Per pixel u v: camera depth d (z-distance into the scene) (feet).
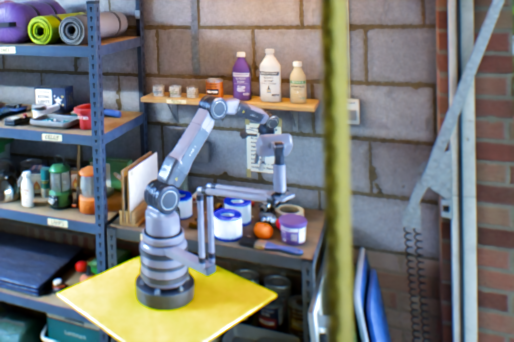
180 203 7.386
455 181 6.196
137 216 7.298
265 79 7.418
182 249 6.002
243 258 6.531
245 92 7.567
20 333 8.282
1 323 8.540
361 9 7.234
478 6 6.214
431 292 7.058
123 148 8.818
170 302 5.982
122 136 8.815
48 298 7.870
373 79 7.216
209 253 5.678
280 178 4.914
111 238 7.261
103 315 5.928
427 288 7.075
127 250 8.707
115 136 7.663
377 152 7.242
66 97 8.720
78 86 9.111
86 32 7.359
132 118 8.193
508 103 6.142
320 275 6.512
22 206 8.046
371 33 7.198
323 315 6.272
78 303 6.173
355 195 7.384
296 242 6.536
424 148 7.007
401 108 7.095
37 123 7.832
